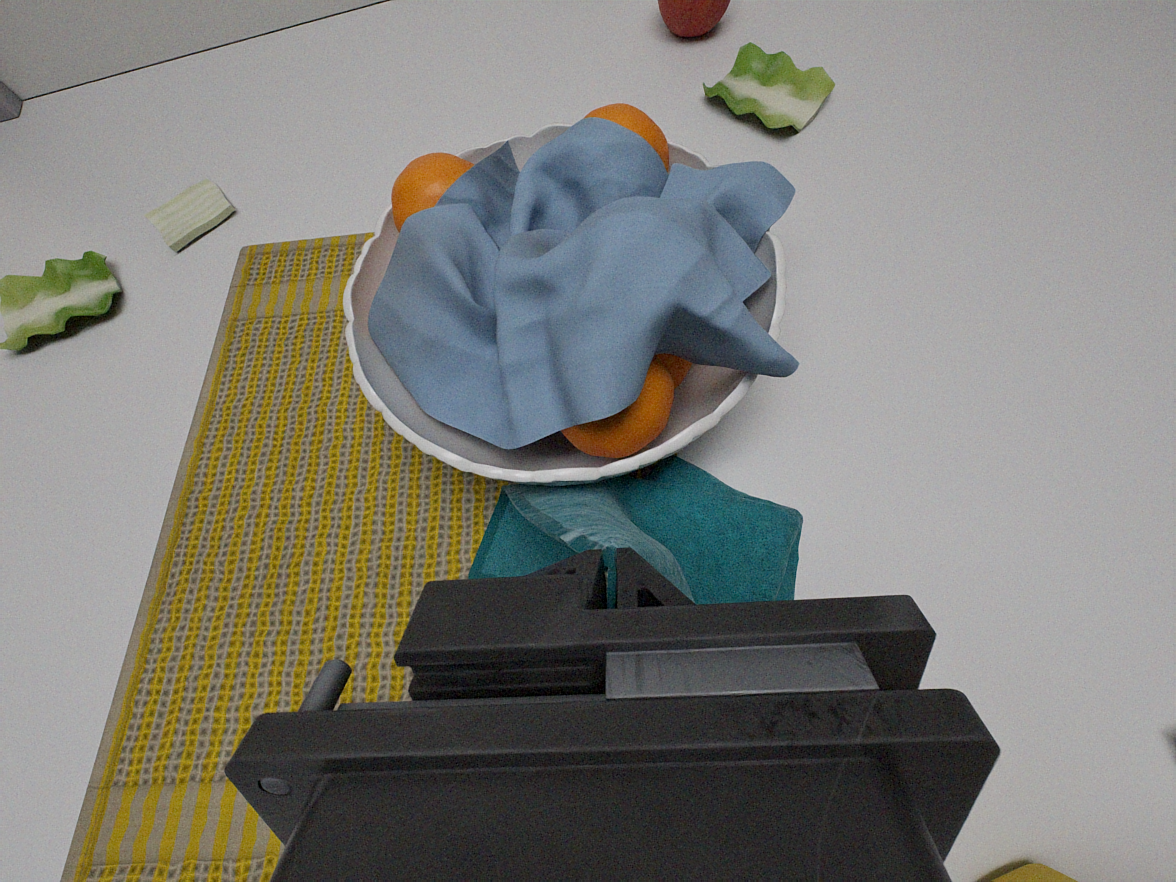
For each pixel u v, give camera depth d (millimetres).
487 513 299
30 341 385
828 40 449
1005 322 324
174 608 292
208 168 448
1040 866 209
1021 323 323
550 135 315
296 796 76
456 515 300
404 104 461
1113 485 279
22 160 475
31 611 301
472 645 84
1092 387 303
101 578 306
